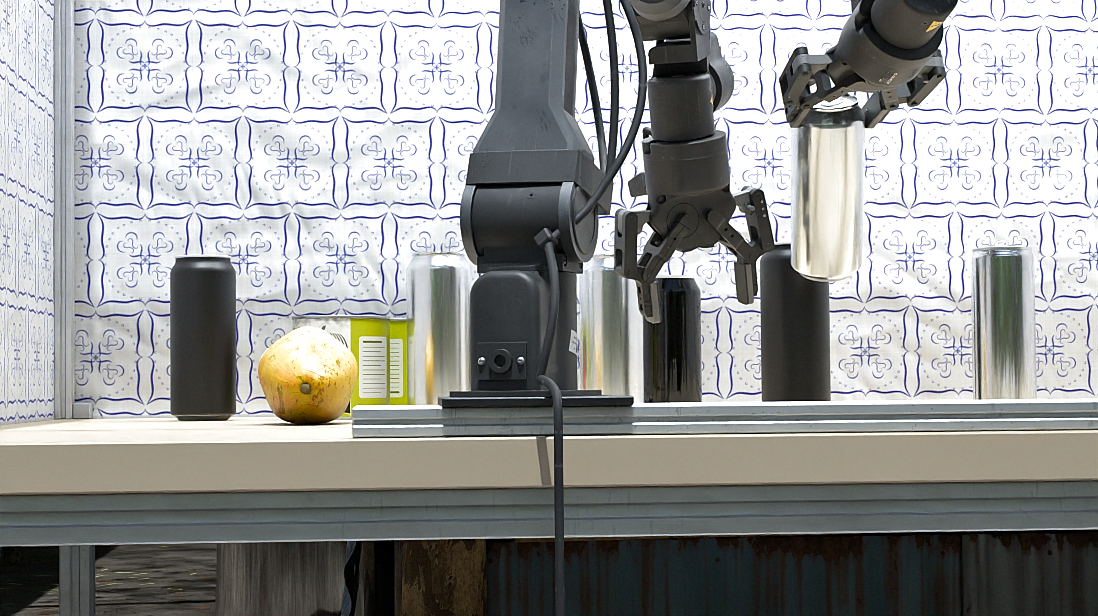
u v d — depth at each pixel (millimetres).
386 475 1280
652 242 1747
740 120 2258
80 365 2185
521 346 1300
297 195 2213
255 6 2216
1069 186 2288
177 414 1969
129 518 1283
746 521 1309
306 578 5772
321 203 2214
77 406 2165
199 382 1961
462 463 1285
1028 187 2284
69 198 2172
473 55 2235
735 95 2259
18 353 1958
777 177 2259
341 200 2216
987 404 1328
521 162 1345
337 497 1287
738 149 2257
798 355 1851
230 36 2213
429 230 2224
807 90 1709
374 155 2221
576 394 1327
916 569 2647
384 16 2228
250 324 2203
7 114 1909
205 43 2210
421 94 2228
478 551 2518
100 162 2196
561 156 1337
